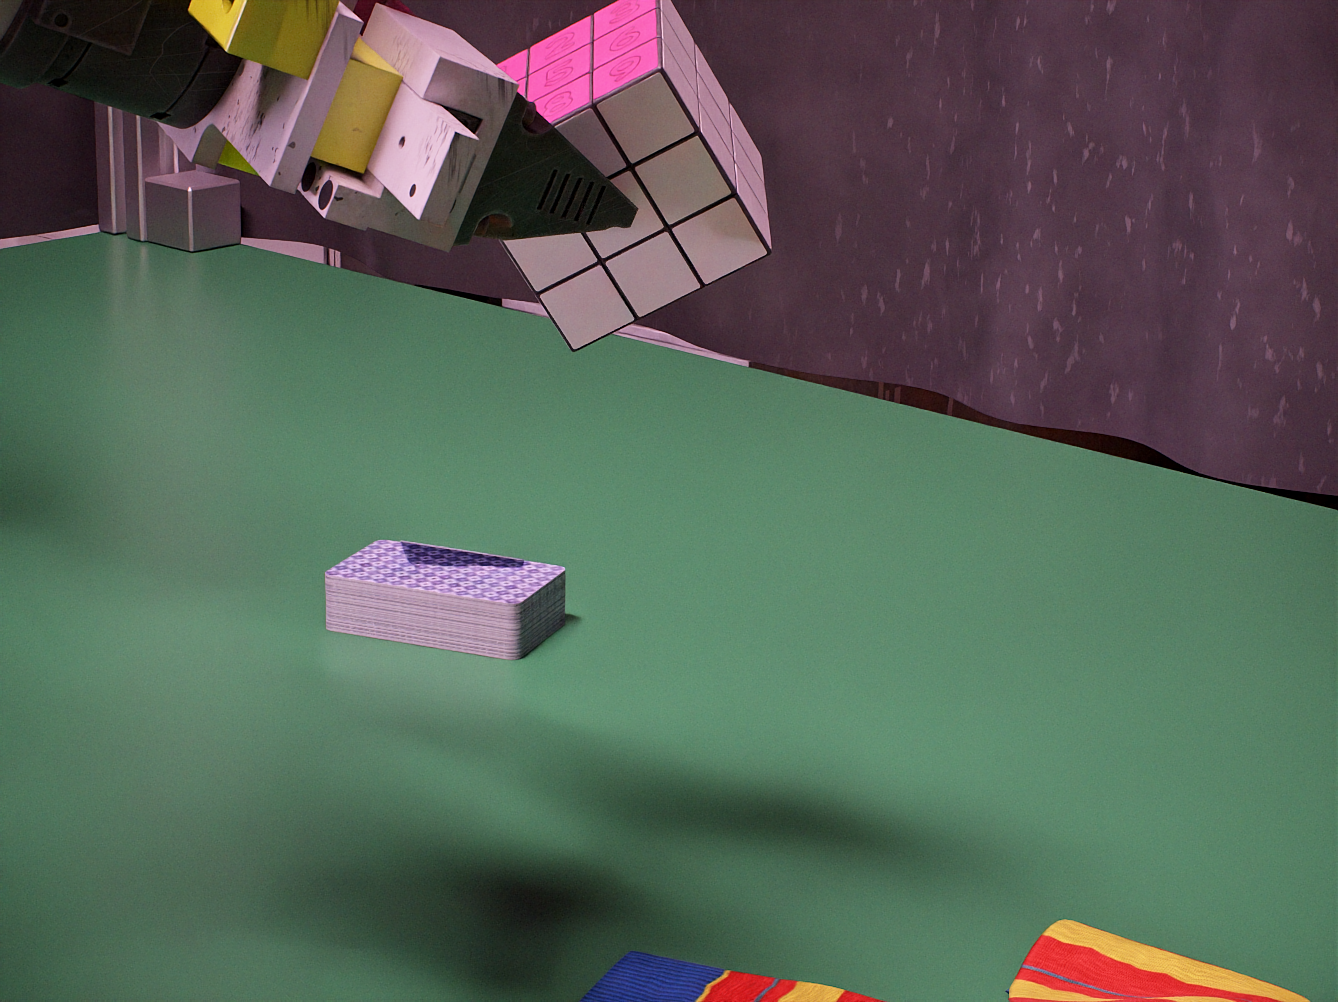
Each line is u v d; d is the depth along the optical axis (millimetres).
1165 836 798
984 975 712
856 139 1252
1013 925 741
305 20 583
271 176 594
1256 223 1109
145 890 748
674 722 873
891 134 1245
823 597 990
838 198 1263
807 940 729
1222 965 721
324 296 1414
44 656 915
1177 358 1156
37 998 688
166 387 1239
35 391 1227
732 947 724
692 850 781
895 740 863
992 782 833
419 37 600
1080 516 1089
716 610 974
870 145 1250
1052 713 888
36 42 603
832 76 1250
